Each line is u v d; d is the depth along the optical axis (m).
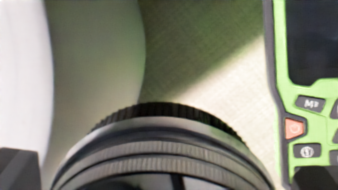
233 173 0.083
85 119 0.189
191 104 0.263
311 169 0.091
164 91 0.264
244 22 0.262
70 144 0.180
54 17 0.163
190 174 0.076
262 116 0.262
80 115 0.182
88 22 0.191
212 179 0.077
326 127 0.227
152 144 0.082
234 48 0.263
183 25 0.263
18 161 0.076
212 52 0.263
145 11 0.264
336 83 0.227
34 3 0.157
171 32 0.264
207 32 0.263
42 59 0.157
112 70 0.213
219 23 0.263
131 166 0.075
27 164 0.076
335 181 0.086
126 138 0.085
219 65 0.263
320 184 0.084
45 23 0.157
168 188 0.072
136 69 0.247
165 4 0.264
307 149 0.226
